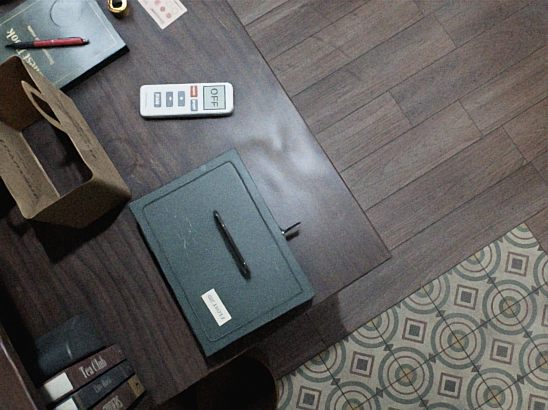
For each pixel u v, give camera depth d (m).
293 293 0.707
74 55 0.823
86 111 0.833
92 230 0.807
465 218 1.606
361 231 0.804
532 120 1.645
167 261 0.713
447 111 1.652
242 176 0.729
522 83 1.662
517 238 1.596
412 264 1.588
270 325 0.786
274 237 0.716
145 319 0.789
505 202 1.611
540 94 1.656
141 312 0.790
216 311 0.704
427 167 1.628
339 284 0.793
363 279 1.583
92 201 0.720
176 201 0.725
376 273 1.586
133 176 0.818
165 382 0.776
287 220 0.807
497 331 1.559
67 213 0.702
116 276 0.798
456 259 1.589
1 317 0.773
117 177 0.789
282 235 0.717
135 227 0.807
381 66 1.673
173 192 0.727
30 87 0.613
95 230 0.807
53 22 0.830
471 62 1.672
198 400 1.292
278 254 0.714
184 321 0.788
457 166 1.627
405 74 1.669
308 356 1.555
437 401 1.534
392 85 1.664
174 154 0.822
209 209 0.723
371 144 1.639
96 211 0.773
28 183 0.717
